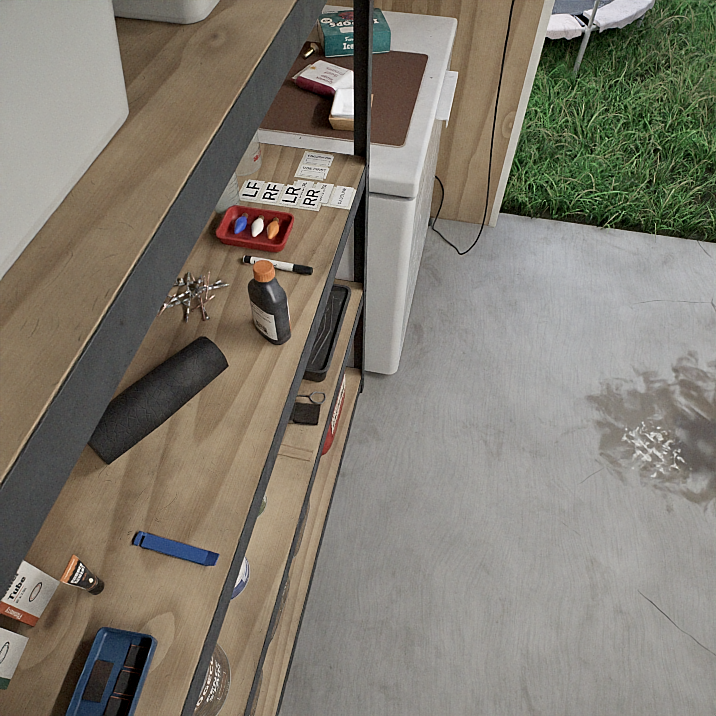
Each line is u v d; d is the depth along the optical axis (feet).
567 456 5.989
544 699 4.717
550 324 7.017
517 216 8.163
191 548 2.425
